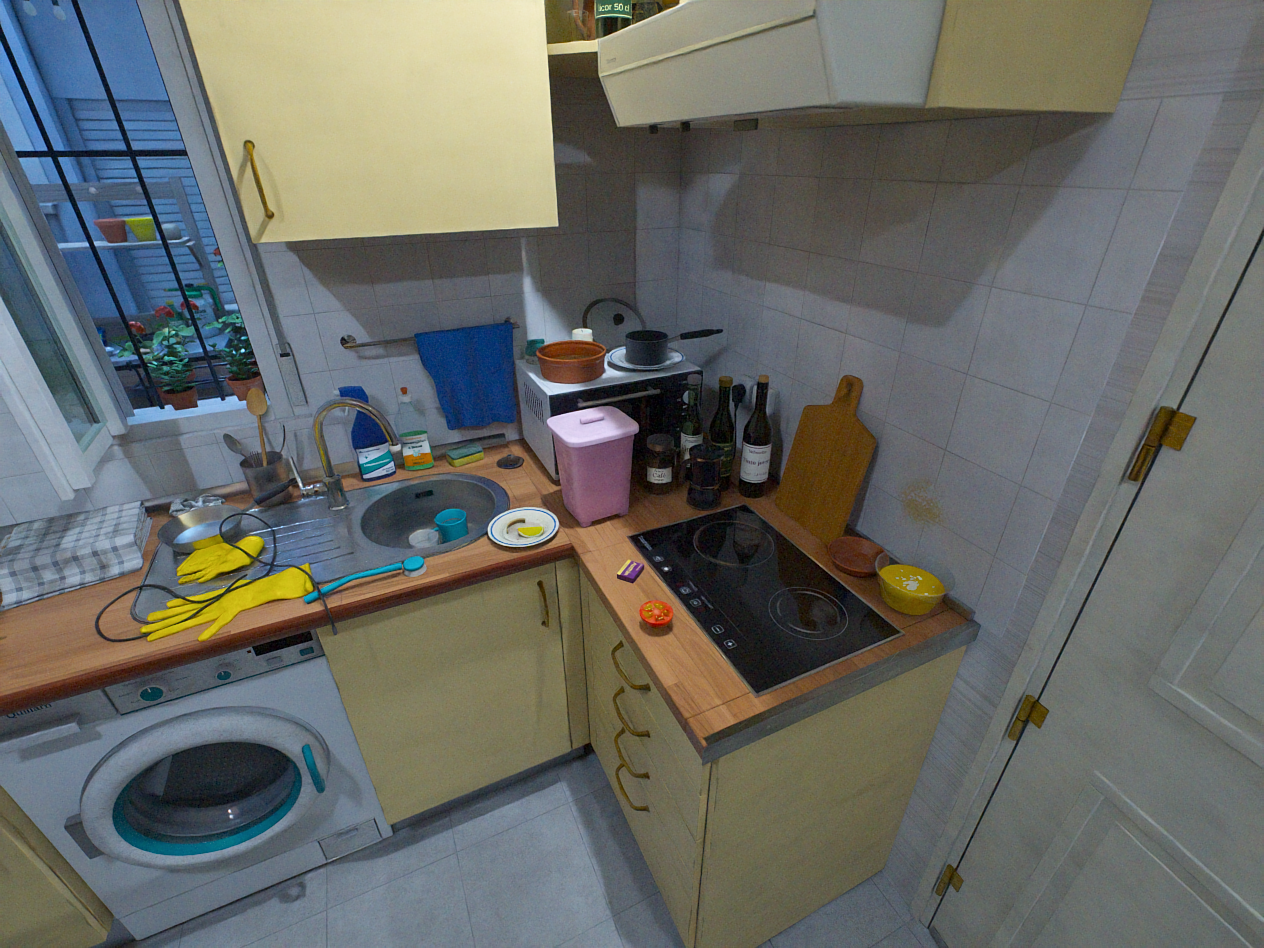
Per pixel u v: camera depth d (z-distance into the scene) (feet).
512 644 4.757
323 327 4.898
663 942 4.689
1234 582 2.423
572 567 4.678
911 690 3.731
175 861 4.301
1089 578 3.016
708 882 3.696
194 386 5.224
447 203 3.887
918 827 4.591
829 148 3.938
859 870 4.831
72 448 3.660
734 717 3.074
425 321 5.222
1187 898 2.809
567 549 4.452
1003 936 3.953
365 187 3.655
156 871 4.446
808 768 3.591
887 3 1.920
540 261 5.421
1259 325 2.235
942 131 3.204
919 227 3.455
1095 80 2.374
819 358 4.457
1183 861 2.792
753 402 5.164
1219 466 2.424
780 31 2.042
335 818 4.984
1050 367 2.956
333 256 4.707
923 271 3.493
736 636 3.570
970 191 3.134
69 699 3.606
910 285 3.595
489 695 4.897
